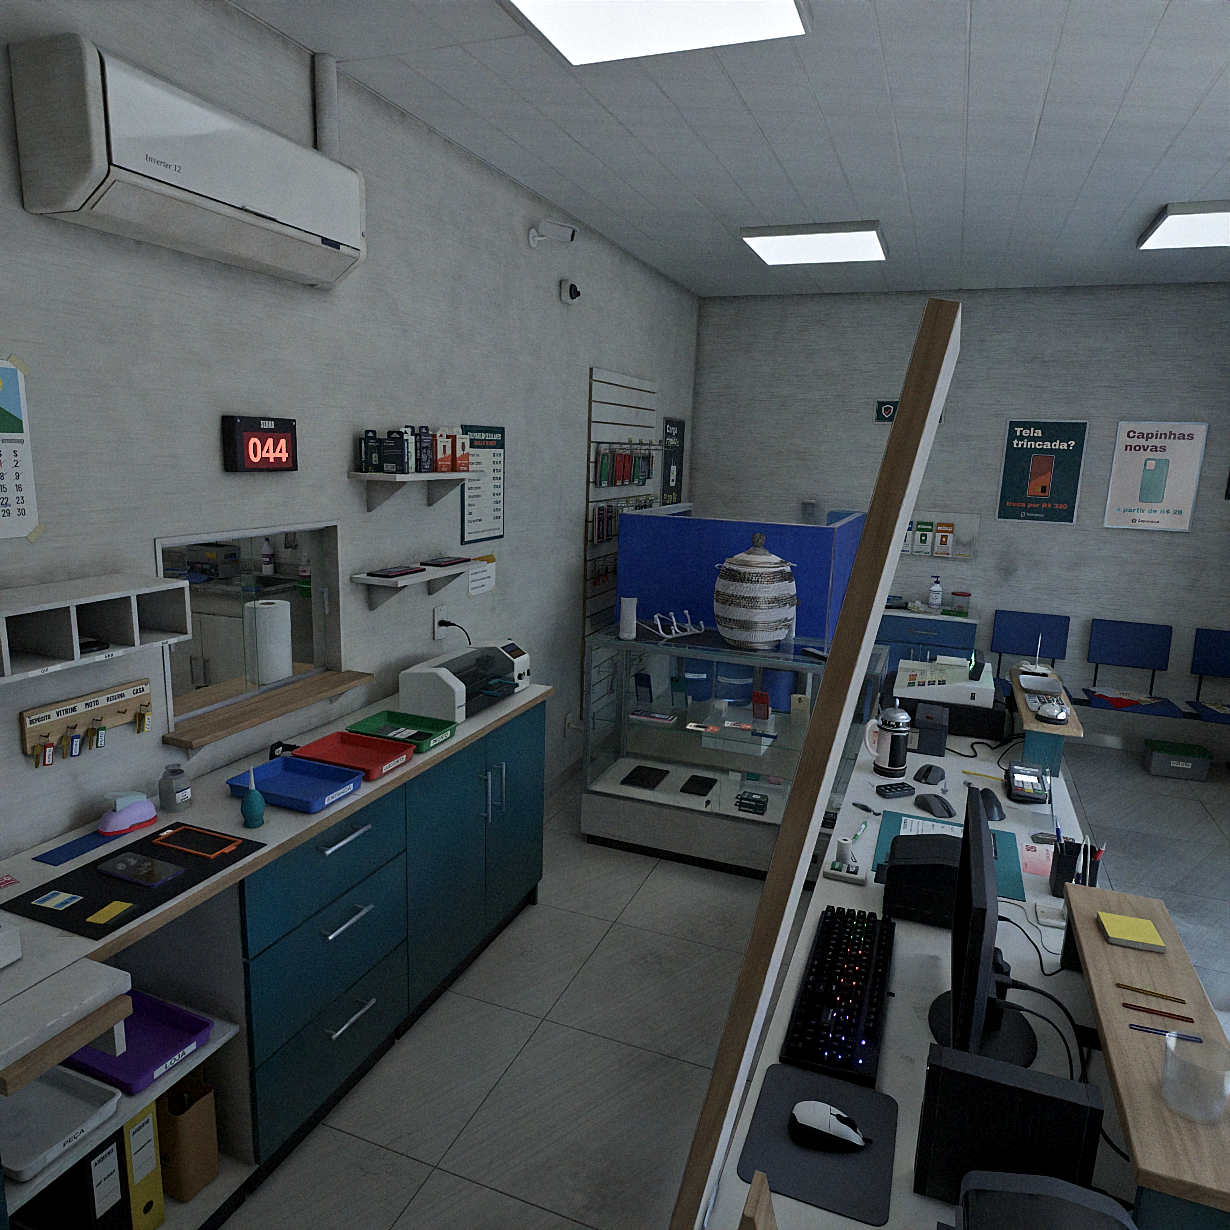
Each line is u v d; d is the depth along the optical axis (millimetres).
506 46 2206
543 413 3801
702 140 2836
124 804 1886
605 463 4375
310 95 2310
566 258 3852
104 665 1914
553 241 3717
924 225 3785
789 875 668
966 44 2112
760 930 685
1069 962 1491
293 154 2004
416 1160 2117
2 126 1600
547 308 3730
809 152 2910
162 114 1677
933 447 5411
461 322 3112
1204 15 1934
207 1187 1894
